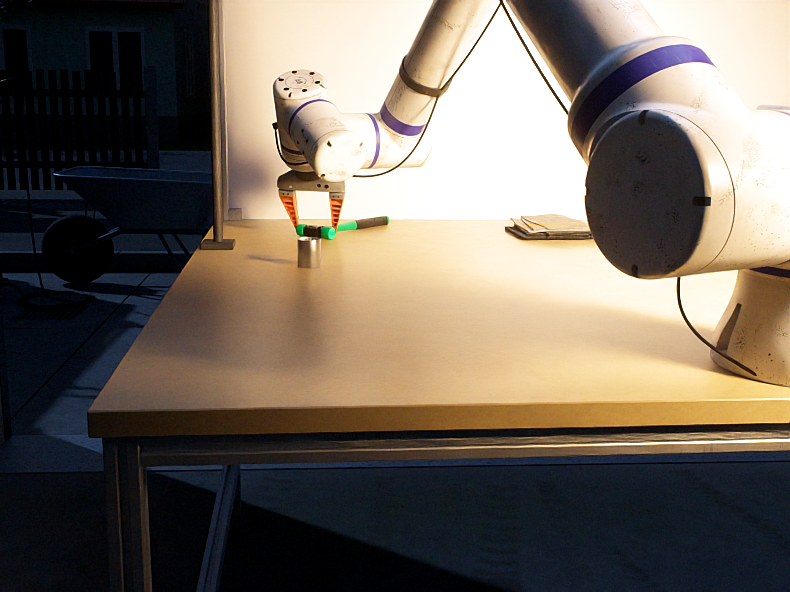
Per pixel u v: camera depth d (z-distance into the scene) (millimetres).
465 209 2145
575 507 2412
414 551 2165
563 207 2168
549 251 1729
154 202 4801
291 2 2005
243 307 1238
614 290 1387
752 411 896
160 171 5298
